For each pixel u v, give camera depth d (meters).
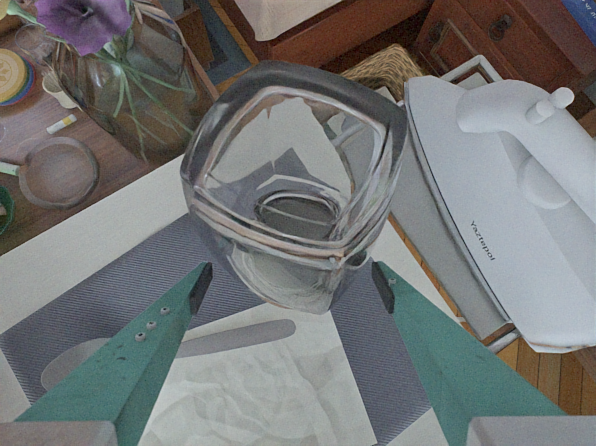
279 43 0.929
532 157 0.292
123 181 0.618
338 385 0.322
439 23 1.073
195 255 0.343
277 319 0.333
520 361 1.150
